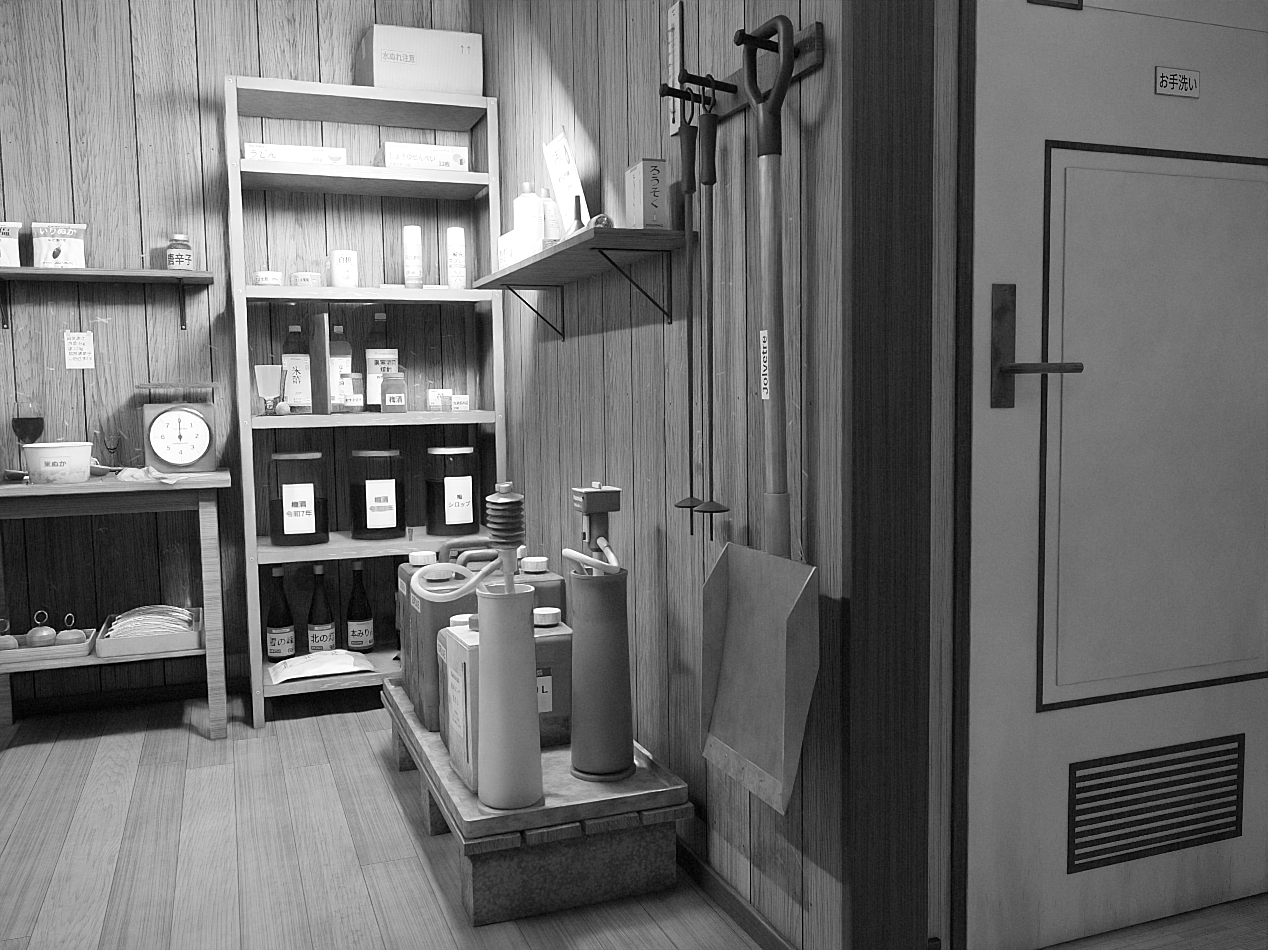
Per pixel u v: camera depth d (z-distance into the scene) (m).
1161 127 1.826
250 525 3.141
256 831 2.435
